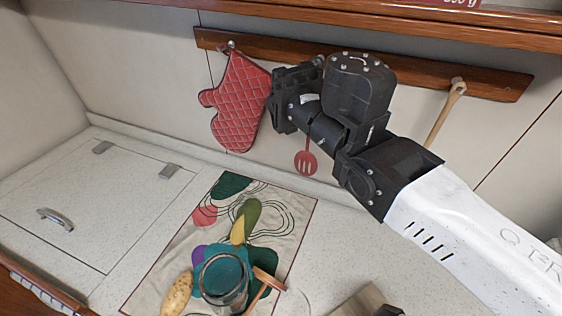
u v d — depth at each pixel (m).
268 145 0.702
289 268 0.587
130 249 0.618
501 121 0.428
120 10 0.589
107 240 0.635
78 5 0.630
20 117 0.788
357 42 0.435
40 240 0.632
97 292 0.543
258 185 0.777
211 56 0.576
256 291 0.548
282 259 0.603
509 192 0.510
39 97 0.822
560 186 0.461
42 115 0.843
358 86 0.222
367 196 0.232
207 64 0.596
